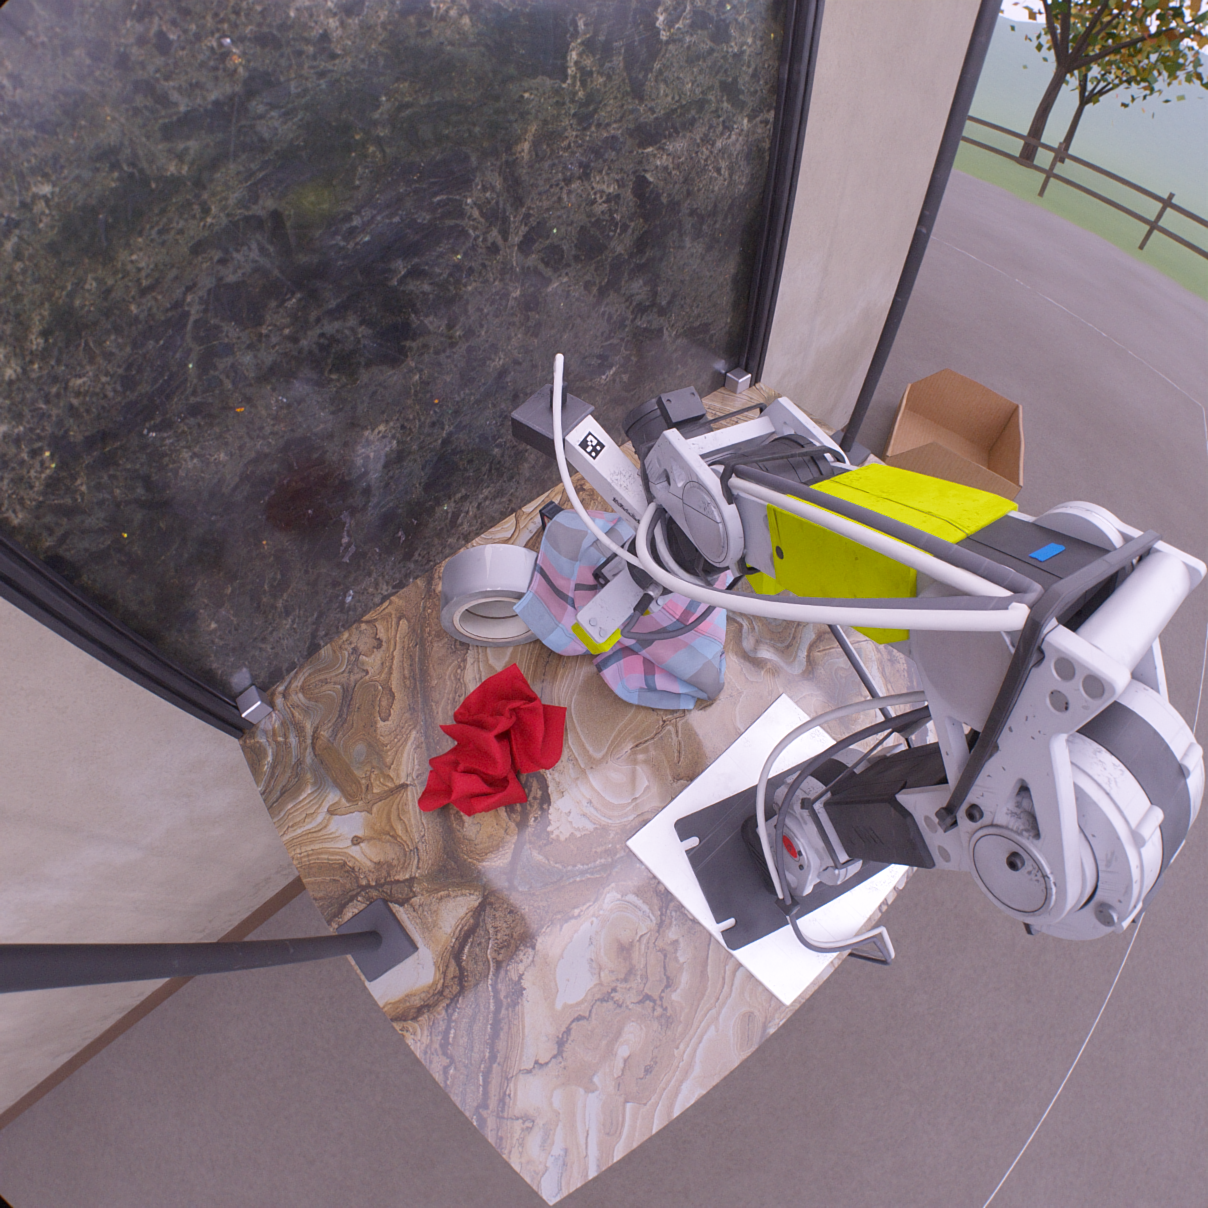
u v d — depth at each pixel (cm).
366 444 41.9
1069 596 8.7
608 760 47.5
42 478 21.6
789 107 39.5
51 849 44.9
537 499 64.3
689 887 40.2
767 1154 77.7
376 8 17.1
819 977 36.1
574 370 53.4
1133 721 10.5
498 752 42.2
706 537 25.1
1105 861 9.3
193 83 14.5
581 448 33.2
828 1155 75.7
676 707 49.4
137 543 30.3
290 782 46.0
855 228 94.6
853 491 19.2
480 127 27.7
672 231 47.2
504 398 49.6
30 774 38.5
